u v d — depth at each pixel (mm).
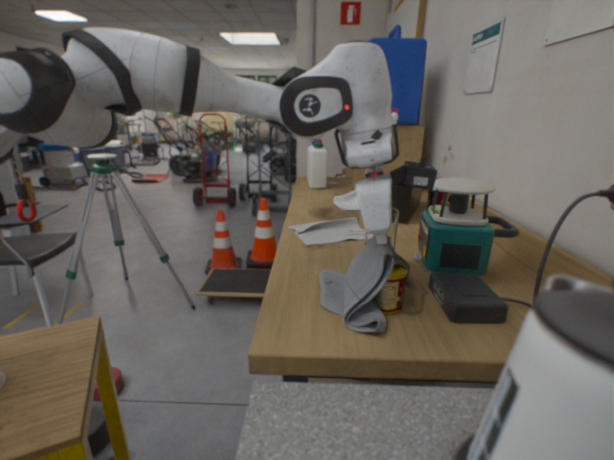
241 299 2365
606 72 636
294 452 361
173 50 488
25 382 669
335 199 1368
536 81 837
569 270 688
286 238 993
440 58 1490
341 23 2549
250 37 7749
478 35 1133
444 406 420
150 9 5182
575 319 217
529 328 245
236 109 608
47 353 749
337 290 686
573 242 708
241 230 3720
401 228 1089
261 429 387
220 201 4806
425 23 1707
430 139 1598
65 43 506
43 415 598
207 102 558
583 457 202
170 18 5678
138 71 479
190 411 1483
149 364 1754
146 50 477
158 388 1604
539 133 822
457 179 761
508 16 966
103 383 912
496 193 1010
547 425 219
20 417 594
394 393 438
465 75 1237
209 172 6147
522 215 882
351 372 525
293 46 8039
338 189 1622
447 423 397
